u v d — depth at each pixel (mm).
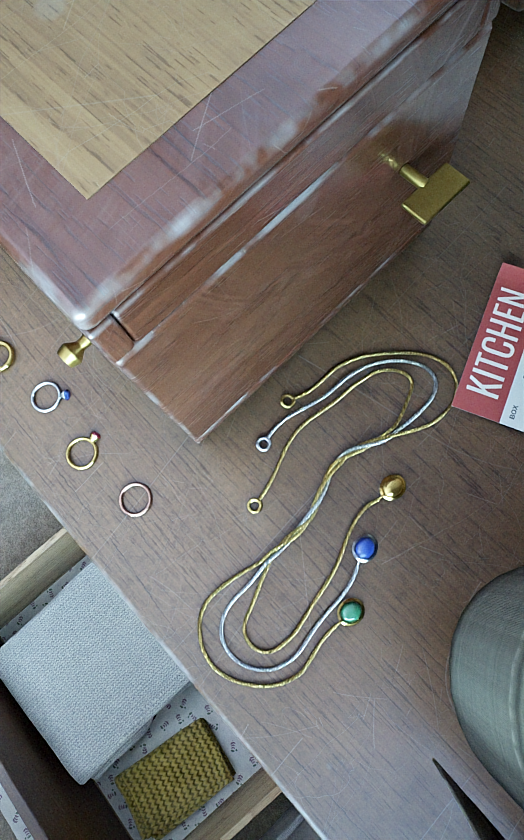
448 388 345
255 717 313
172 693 989
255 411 355
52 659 1004
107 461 358
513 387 338
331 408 350
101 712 975
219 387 300
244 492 344
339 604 322
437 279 363
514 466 330
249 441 351
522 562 317
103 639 1019
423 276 364
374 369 353
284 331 310
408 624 316
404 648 313
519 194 371
